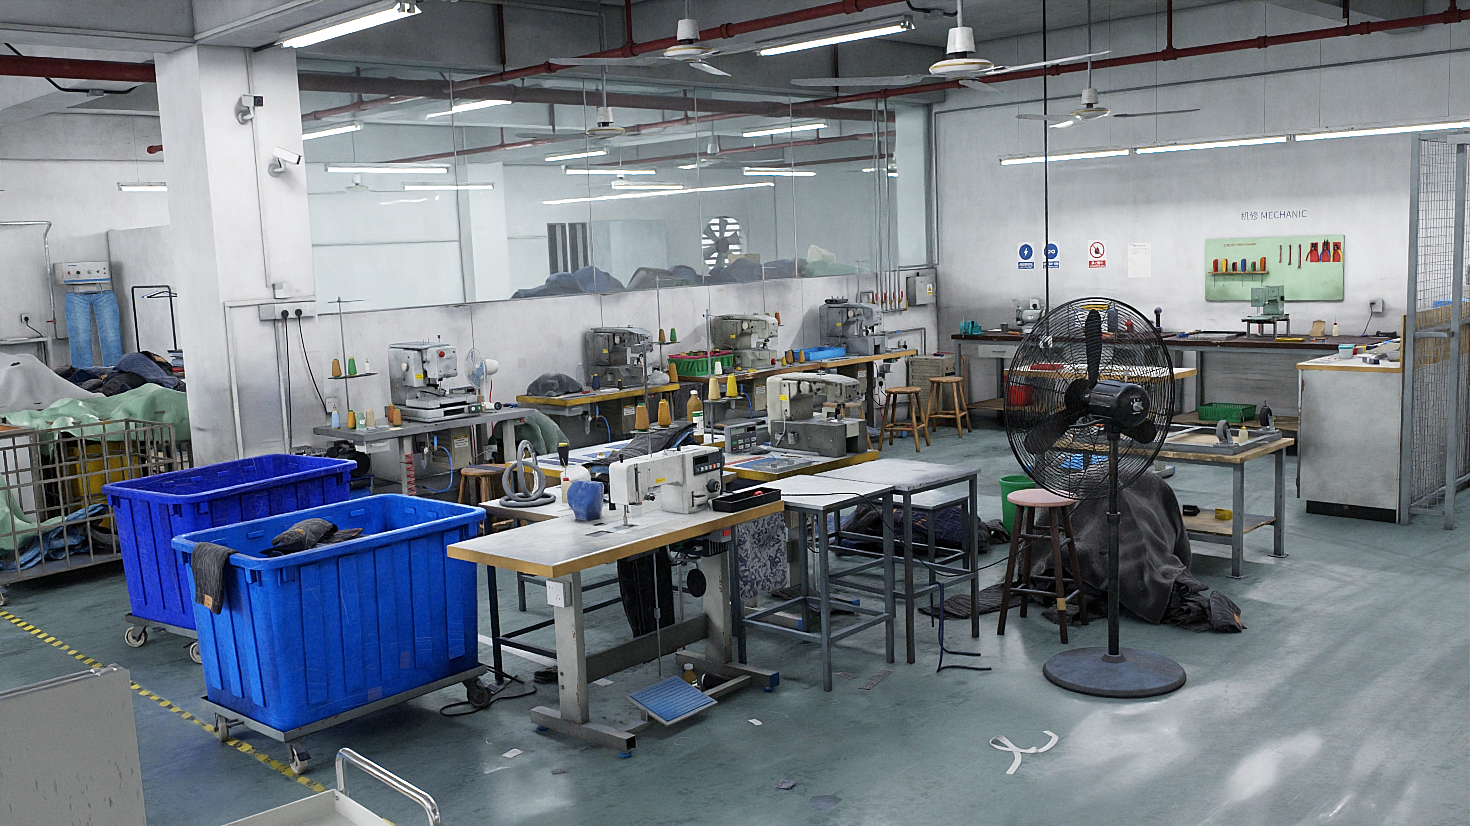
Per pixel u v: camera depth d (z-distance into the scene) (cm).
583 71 917.3
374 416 834.0
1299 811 386.5
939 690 503.3
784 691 509.8
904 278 1222.5
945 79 1222.3
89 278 1430.3
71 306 1413.6
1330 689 485.1
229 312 744.5
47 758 92.7
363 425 760.5
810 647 563.2
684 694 484.1
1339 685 488.8
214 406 764.9
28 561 727.3
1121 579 580.6
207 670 475.3
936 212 1242.9
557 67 820.5
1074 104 1131.9
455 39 841.1
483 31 855.9
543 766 445.9
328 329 807.1
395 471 847.6
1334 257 992.2
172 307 1305.0
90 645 611.3
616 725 481.3
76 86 866.3
